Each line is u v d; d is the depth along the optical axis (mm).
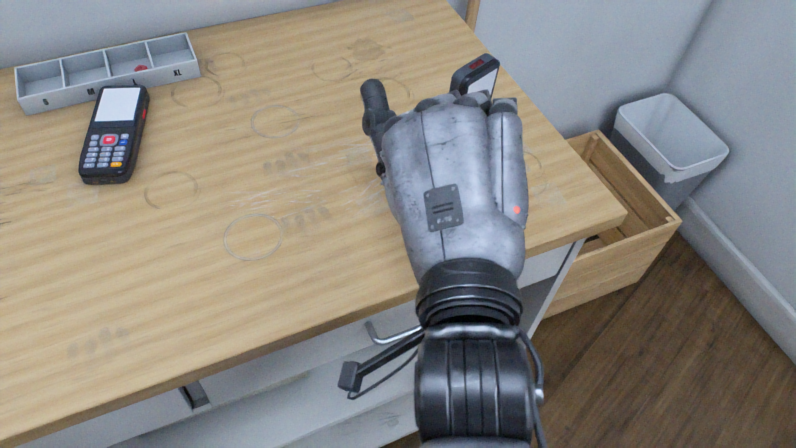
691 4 1495
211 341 641
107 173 751
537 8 1280
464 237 501
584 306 1673
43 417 582
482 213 504
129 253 705
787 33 1365
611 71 1574
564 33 1379
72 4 872
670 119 1735
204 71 917
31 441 658
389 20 1029
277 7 1018
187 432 1037
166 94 880
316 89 906
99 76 893
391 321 817
